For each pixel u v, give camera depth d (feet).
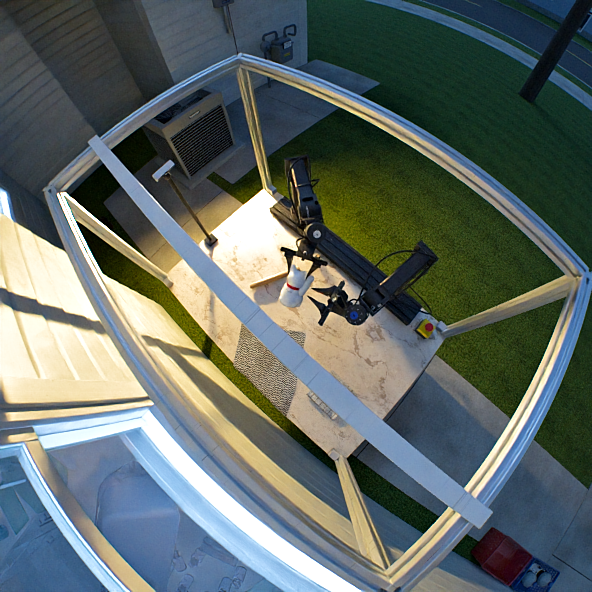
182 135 6.310
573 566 3.492
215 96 6.106
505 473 0.989
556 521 4.155
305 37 9.061
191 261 1.346
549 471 4.729
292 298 2.897
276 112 8.984
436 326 3.772
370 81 9.794
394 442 1.043
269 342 1.204
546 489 4.560
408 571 0.849
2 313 1.306
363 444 5.413
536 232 1.483
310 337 3.848
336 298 2.471
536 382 1.205
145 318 4.587
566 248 1.401
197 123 6.360
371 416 1.086
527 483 4.709
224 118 7.006
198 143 6.962
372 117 1.892
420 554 0.895
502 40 13.871
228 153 8.058
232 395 5.012
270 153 8.190
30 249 2.318
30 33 3.985
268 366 3.722
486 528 4.421
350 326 3.886
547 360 1.240
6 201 4.661
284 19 7.576
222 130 7.263
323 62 10.477
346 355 3.752
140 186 1.548
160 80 7.194
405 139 1.819
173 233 1.408
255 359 3.756
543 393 1.107
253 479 1.055
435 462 5.170
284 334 1.215
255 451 3.379
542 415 1.068
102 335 2.640
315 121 8.728
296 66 10.216
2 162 5.067
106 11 4.913
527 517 4.358
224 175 7.931
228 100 9.163
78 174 1.867
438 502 4.820
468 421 5.438
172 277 4.206
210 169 7.845
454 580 2.670
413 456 1.017
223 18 6.056
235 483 1.043
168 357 3.983
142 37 5.390
